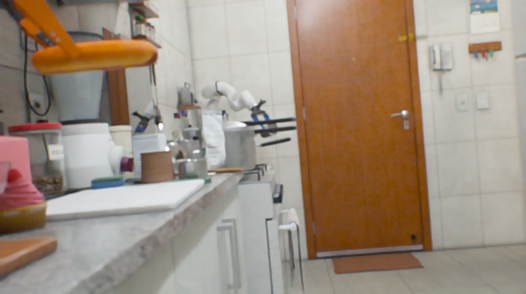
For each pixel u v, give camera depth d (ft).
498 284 9.541
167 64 9.992
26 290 1.134
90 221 2.178
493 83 12.255
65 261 1.406
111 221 2.121
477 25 12.209
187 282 2.585
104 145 3.969
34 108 4.544
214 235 3.536
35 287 1.154
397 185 12.468
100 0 5.221
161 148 4.545
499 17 12.196
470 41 12.253
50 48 1.902
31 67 4.613
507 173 12.306
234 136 5.597
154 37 8.488
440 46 12.200
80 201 2.740
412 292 9.530
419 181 12.399
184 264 2.552
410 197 12.460
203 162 4.017
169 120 9.761
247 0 12.523
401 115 12.406
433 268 10.950
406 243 12.502
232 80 12.609
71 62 1.870
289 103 12.549
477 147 12.326
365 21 12.380
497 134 12.289
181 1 11.984
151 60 1.918
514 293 8.976
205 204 2.927
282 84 12.543
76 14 5.737
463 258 11.537
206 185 3.478
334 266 11.821
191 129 7.636
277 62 12.533
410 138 12.412
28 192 2.092
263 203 5.443
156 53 1.926
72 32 3.836
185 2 12.486
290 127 5.397
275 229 5.454
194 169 3.972
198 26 12.612
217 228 3.668
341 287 10.194
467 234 12.409
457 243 12.429
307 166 12.534
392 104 12.410
